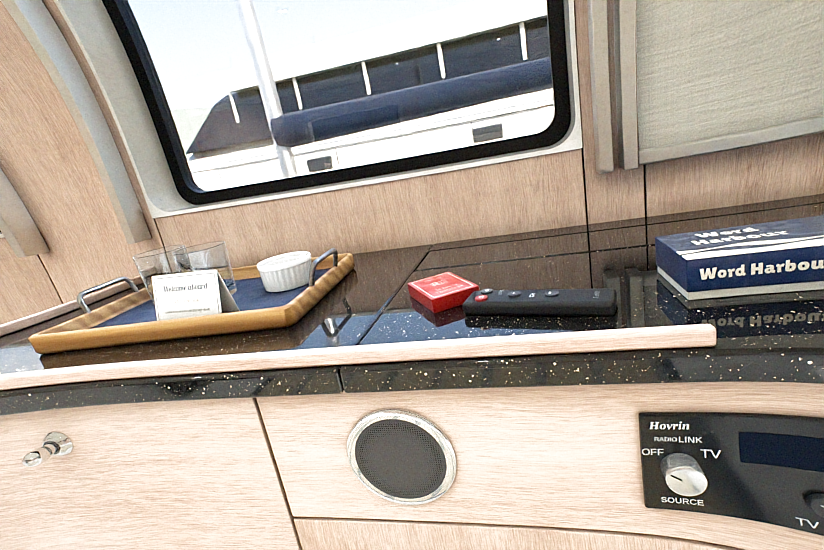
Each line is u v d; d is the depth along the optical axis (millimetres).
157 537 630
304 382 474
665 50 734
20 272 1205
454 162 967
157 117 1085
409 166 991
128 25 1036
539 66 3988
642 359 387
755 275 451
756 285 453
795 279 446
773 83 722
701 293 466
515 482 478
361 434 496
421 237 942
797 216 676
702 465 419
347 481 529
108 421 581
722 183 793
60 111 1031
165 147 1106
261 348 552
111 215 1093
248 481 563
